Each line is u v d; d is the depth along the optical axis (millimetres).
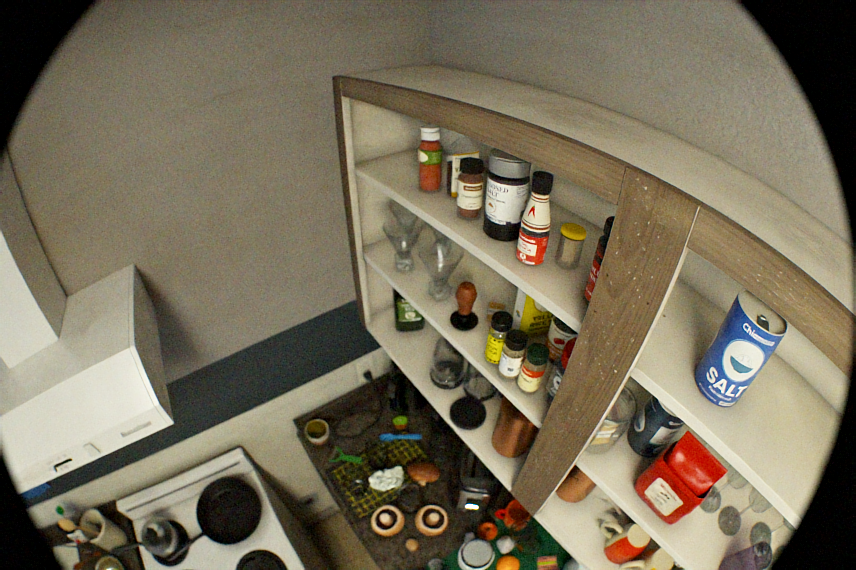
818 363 361
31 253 499
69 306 633
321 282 1132
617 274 406
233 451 1236
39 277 522
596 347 475
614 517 745
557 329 730
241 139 768
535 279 585
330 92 826
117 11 418
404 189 825
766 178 380
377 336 1221
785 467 293
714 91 395
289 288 1075
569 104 566
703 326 496
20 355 491
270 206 907
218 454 1246
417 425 1462
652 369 442
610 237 396
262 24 633
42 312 505
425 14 820
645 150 399
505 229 646
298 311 1138
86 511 947
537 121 453
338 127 877
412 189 825
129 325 589
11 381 455
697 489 427
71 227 599
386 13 768
